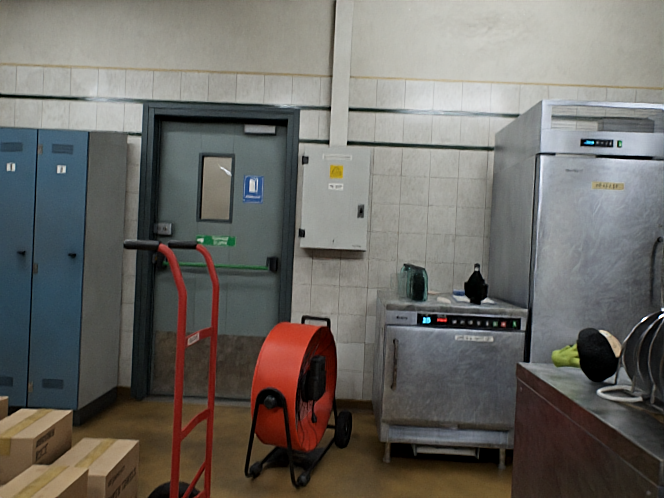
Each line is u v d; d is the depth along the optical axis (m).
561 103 2.591
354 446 2.917
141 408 3.386
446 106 3.481
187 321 3.655
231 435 2.995
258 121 3.597
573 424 0.987
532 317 2.607
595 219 2.591
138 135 3.545
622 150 2.584
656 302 2.586
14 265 2.989
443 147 3.484
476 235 3.483
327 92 3.504
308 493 2.347
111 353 3.404
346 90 3.444
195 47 3.535
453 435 2.668
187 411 3.370
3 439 1.648
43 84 3.561
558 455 1.047
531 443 1.194
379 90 3.493
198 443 2.856
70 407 2.987
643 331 1.023
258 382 2.387
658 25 3.442
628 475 0.795
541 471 1.129
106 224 3.246
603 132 2.586
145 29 3.544
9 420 1.797
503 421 2.613
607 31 3.452
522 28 3.469
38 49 3.568
